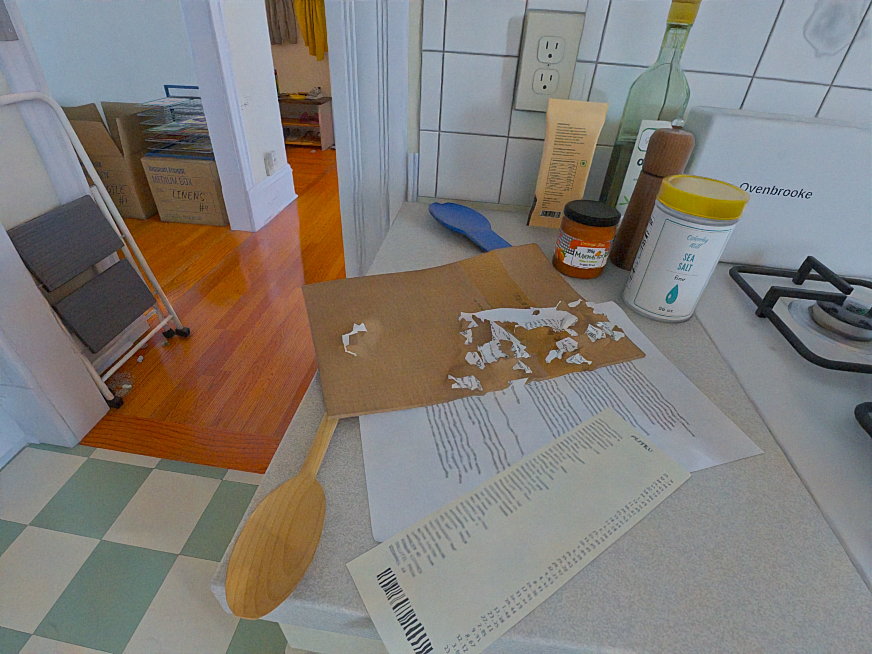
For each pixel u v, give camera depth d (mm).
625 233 525
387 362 359
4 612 947
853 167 523
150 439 1365
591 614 222
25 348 1136
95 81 2744
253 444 1372
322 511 249
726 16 527
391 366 356
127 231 1534
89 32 2570
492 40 577
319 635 311
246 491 1241
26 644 901
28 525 1117
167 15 2470
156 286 1663
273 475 280
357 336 361
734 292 555
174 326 1860
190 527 1144
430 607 220
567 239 499
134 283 1568
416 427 319
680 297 430
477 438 312
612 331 415
